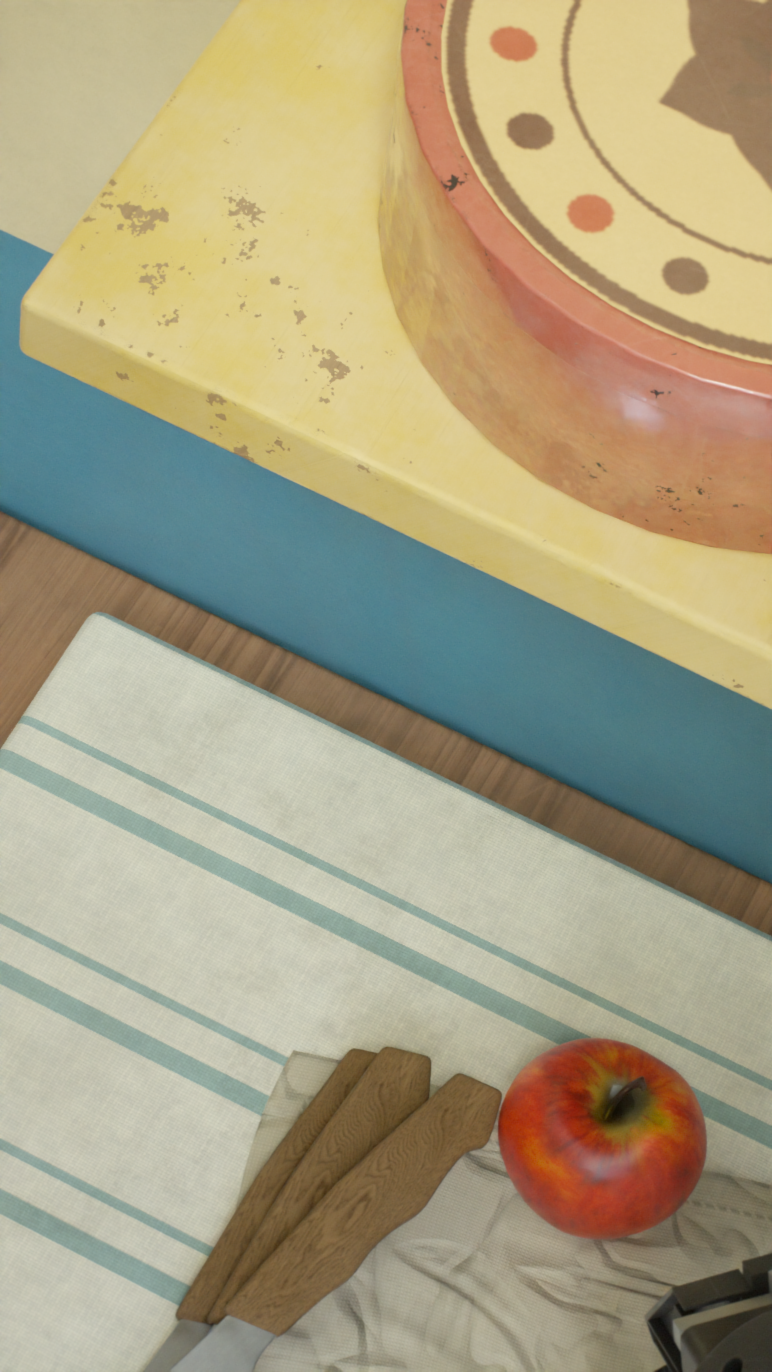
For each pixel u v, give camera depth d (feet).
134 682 4.109
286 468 2.617
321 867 4.011
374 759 4.092
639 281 2.416
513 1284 3.774
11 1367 3.665
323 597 4.108
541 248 2.421
